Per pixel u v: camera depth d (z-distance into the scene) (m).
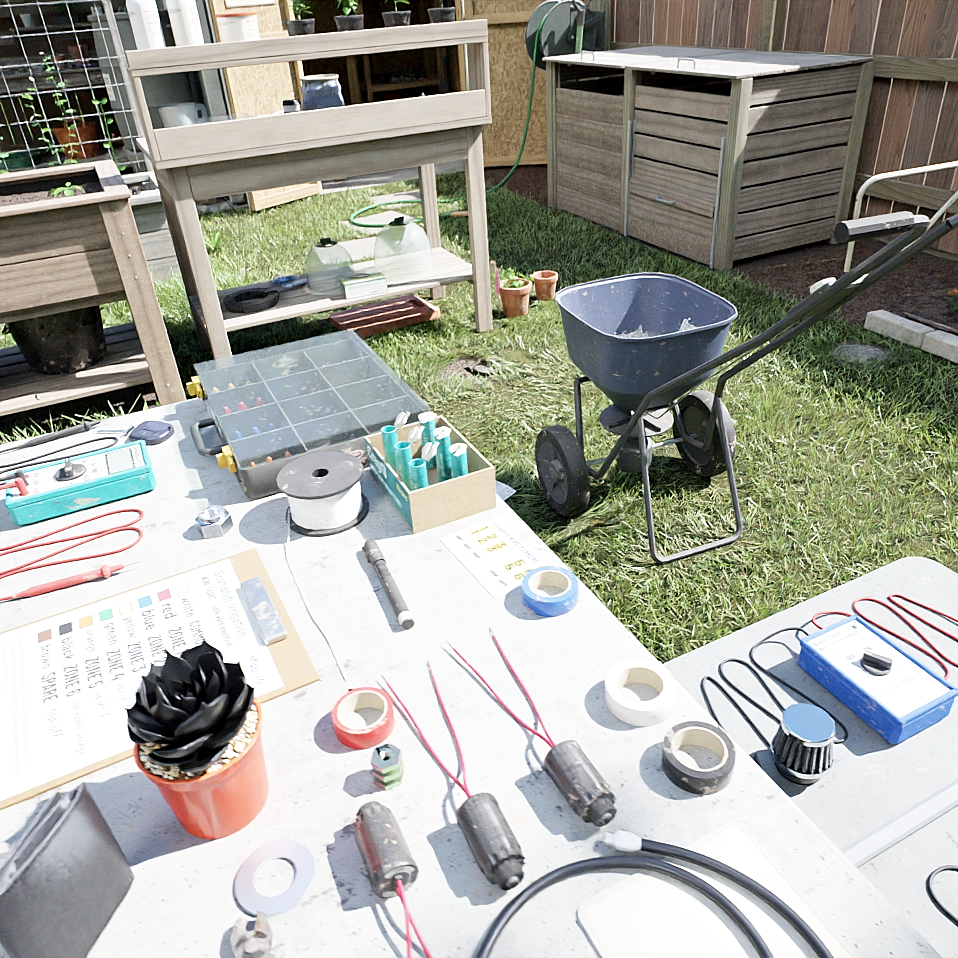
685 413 2.305
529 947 0.504
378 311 3.554
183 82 5.404
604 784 0.570
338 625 0.770
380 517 0.923
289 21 2.548
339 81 7.524
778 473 2.301
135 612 0.798
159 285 3.976
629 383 1.886
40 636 0.776
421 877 0.548
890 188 3.915
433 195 3.514
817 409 2.575
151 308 2.618
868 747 0.838
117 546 0.905
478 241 3.162
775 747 0.808
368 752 0.640
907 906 0.696
